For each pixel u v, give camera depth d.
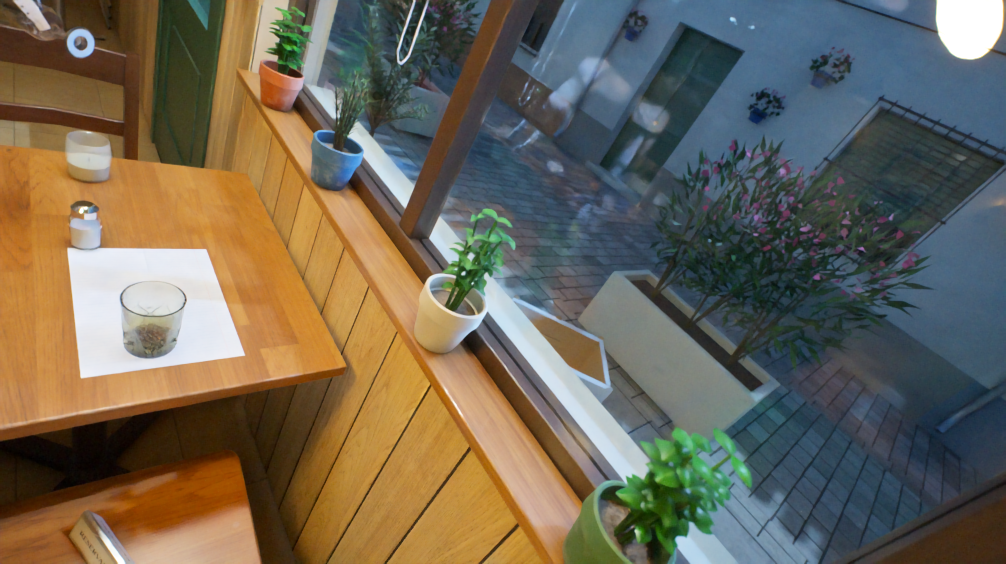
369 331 0.869
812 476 2.767
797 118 4.976
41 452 1.124
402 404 0.799
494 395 0.699
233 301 0.854
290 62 1.114
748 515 2.212
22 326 0.648
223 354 0.756
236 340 0.789
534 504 0.575
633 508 0.488
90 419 0.609
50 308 0.687
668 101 6.170
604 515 0.522
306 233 1.059
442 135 0.798
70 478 1.099
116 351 0.680
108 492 0.779
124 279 0.784
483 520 0.658
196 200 1.035
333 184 0.957
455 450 0.698
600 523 0.475
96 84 2.625
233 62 1.385
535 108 7.580
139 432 1.264
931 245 4.271
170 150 2.139
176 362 0.708
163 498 0.807
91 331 0.686
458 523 0.701
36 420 0.567
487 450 0.609
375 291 0.787
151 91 2.415
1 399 0.568
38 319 0.666
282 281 0.954
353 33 6.956
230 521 0.825
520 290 2.956
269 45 1.282
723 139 5.527
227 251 0.951
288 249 1.143
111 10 3.463
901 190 4.474
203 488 0.847
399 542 0.833
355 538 0.957
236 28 1.348
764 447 2.782
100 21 3.305
